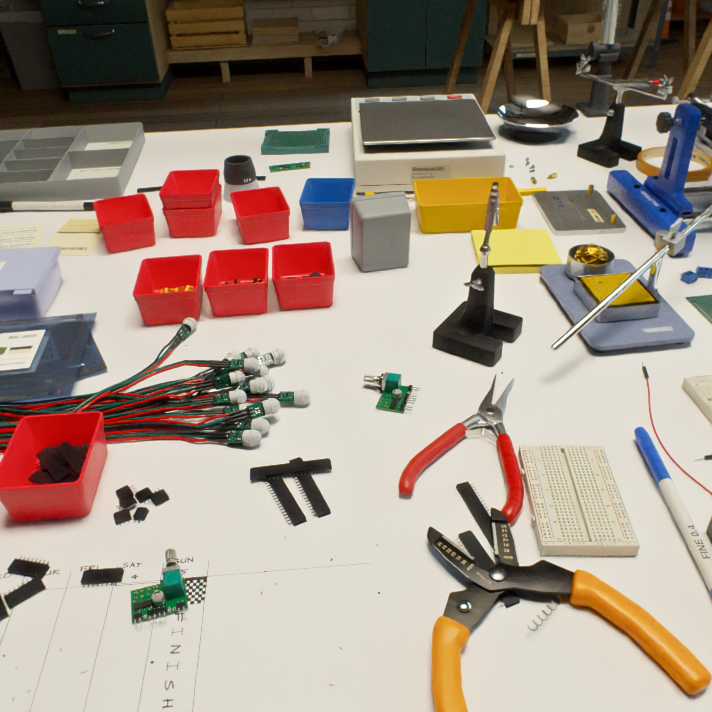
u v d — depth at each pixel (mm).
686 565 400
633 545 401
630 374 541
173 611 383
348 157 926
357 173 808
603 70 1006
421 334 593
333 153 939
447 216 729
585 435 488
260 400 520
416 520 432
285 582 399
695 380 519
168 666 360
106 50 3536
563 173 862
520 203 722
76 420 473
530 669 353
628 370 545
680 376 537
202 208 730
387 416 510
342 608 384
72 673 358
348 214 742
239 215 775
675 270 666
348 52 3928
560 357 561
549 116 990
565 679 348
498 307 623
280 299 620
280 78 4028
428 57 3671
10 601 391
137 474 470
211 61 4259
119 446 493
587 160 892
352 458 477
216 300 611
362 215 643
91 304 647
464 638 355
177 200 723
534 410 511
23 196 829
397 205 653
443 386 536
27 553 420
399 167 805
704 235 721
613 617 367
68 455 467
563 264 660
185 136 1011
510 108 996
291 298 620
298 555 413
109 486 462
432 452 466
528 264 664
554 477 445
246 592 394
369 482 458
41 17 3756
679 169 701
